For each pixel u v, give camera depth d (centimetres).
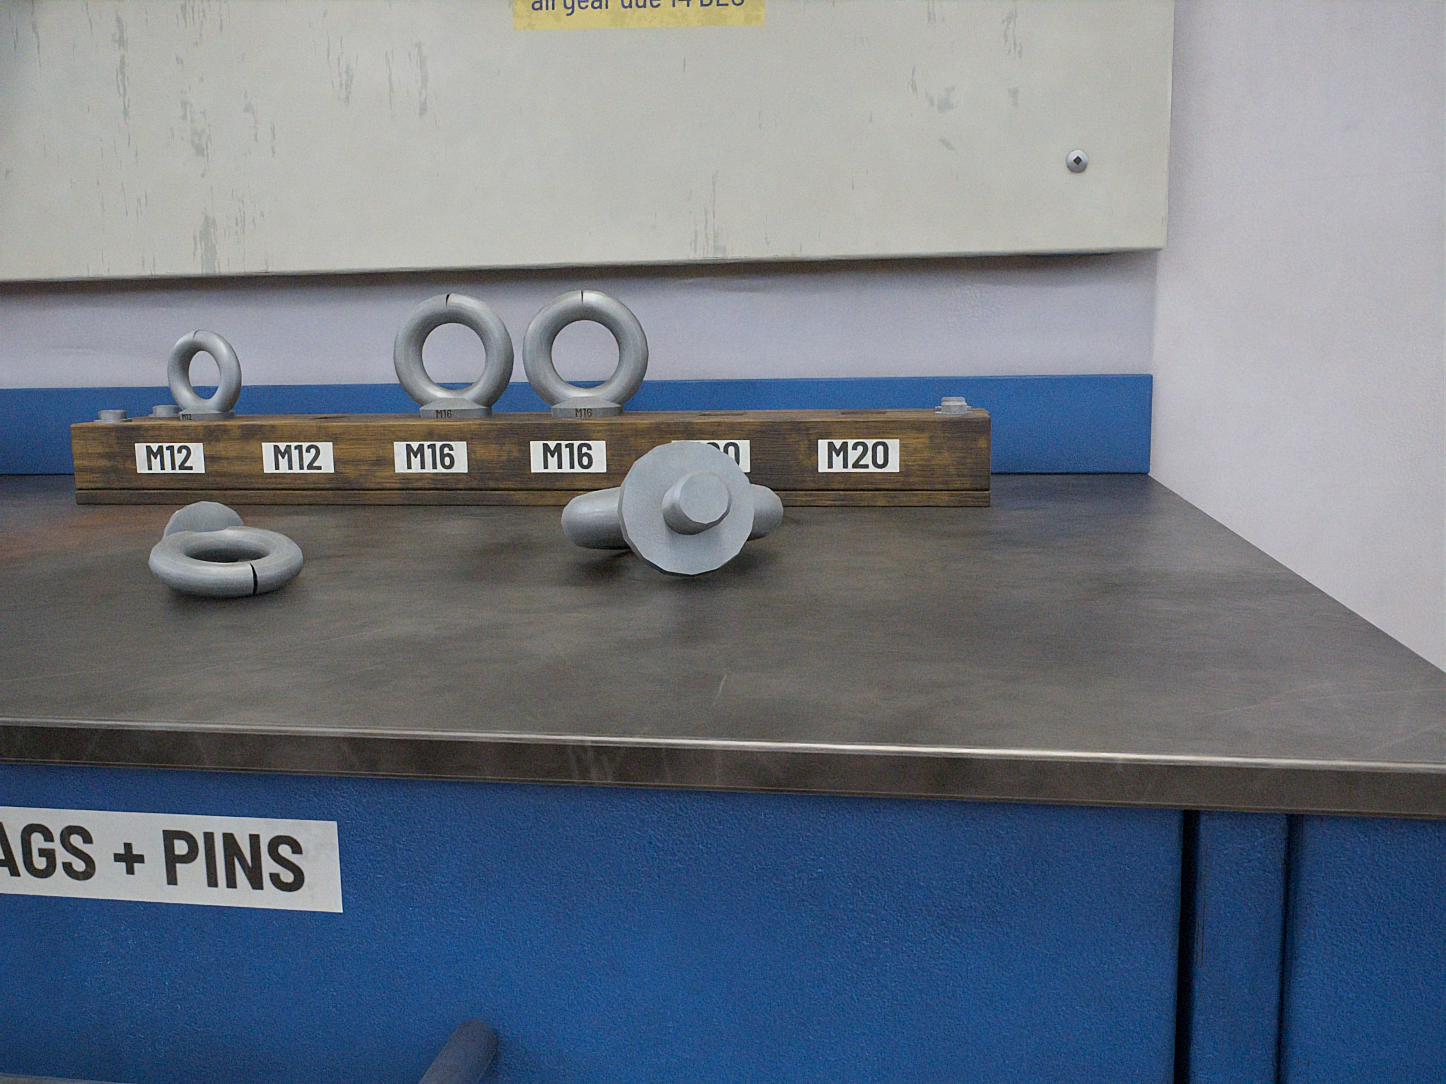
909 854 30.5
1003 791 27.1
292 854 33.1
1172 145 76.7
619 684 32.6
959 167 74.5
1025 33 72.9
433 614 41.5
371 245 80.8
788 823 30.9
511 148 78.5
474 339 85.3
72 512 69.5
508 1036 32.9
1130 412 78.2
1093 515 61.3
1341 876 28.5
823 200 76.0
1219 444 78.8
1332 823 28.3
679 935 31.8
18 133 83.5
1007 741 27.5
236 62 80.5
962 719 29.1
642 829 31.5
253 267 82.3
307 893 33.2
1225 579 45.0
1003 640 36.6
